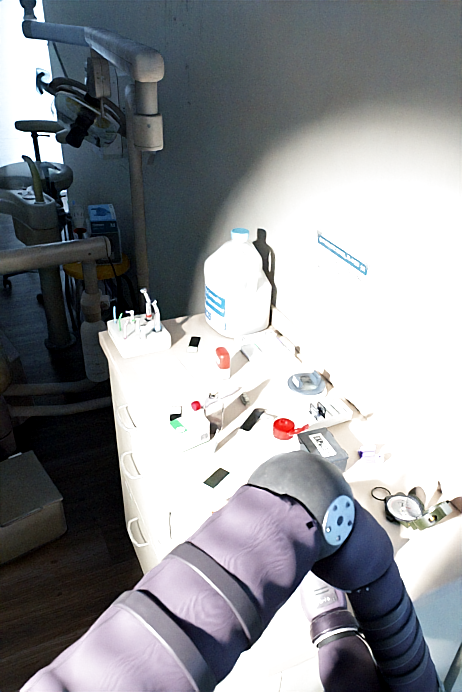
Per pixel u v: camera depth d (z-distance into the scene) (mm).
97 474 2208
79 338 3058
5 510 1814
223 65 1508
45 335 3071
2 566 1842
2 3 4359
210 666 383
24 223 2668
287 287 1435
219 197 1713
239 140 1513
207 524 454
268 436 1006
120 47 1120
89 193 3575
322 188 1203
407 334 1047
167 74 1900
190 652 373
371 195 1060
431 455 1039
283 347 1418
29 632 1658
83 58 2970
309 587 761
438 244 930
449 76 841
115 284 3411
